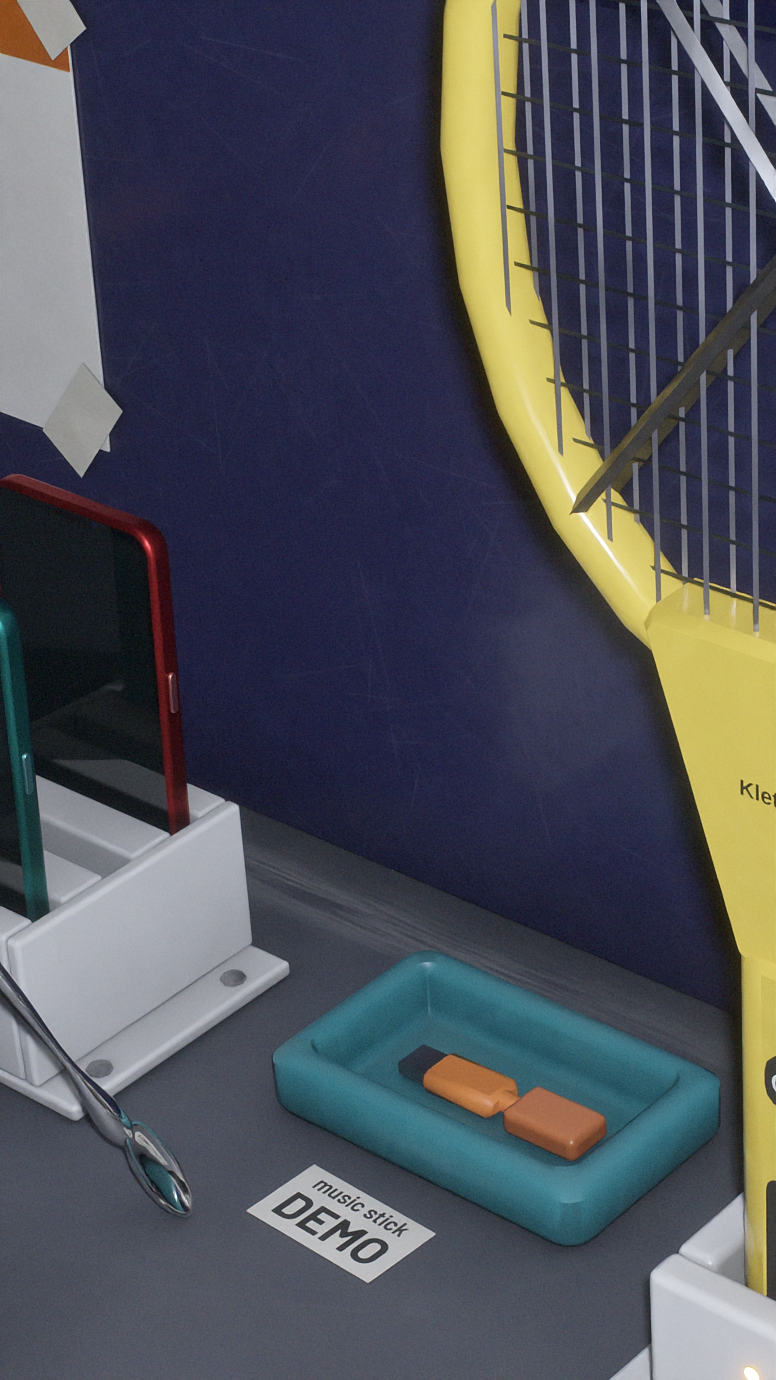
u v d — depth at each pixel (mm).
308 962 1062
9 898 997
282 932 1078
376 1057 1006
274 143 997
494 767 1048
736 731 732
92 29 1031
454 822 1072
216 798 1039
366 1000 1004
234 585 1099
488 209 724
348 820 1110
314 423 1037
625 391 941
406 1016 1017
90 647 1022
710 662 729
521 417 740
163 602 994
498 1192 934
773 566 931
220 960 1051
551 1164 956
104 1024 1015
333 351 1018
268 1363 894
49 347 1110
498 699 1033
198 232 1037
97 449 1115
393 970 1016
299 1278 925
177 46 1008
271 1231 944
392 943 1068
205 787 1157
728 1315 791
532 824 1047
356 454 1030
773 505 921
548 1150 958
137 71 1025
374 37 950
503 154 715
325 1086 971
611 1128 969
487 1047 1008
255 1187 962
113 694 1023
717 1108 961
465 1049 1008
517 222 731
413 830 1088
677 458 938
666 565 747
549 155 706
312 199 996
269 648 1100
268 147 999
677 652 734
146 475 1106
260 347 1040
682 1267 806
